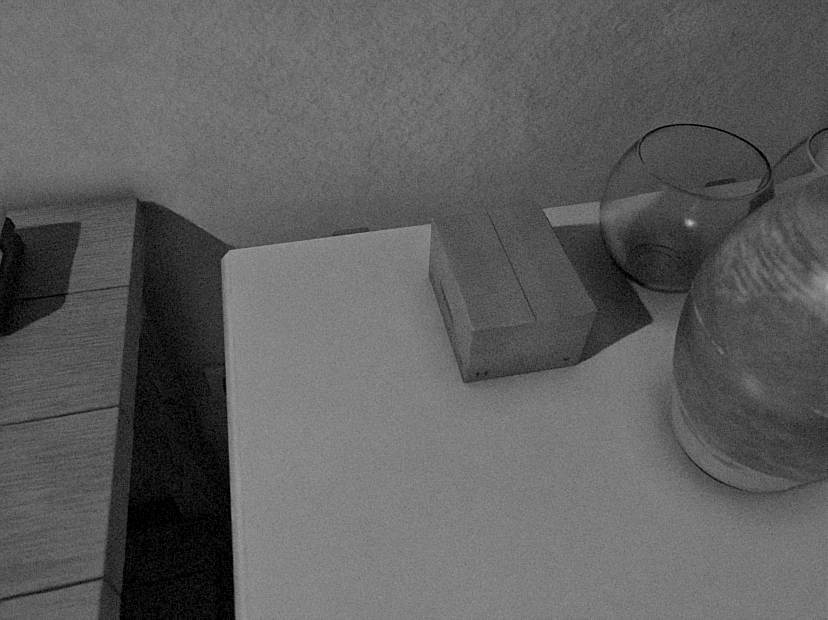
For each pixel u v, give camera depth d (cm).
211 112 77.1
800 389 44.0
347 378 67.3
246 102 77.1
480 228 70.2
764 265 44.7
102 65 70.3
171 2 67.2
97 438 58.3
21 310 68.3
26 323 67.1
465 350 64.0
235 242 92.4
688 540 56.6
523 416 64.7
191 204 85.9
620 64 85.1
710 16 83.0
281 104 78.3
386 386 66.7
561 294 63.8
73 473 55.9
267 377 67.1
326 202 90.8
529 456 61.7
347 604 52.3
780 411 45.9
